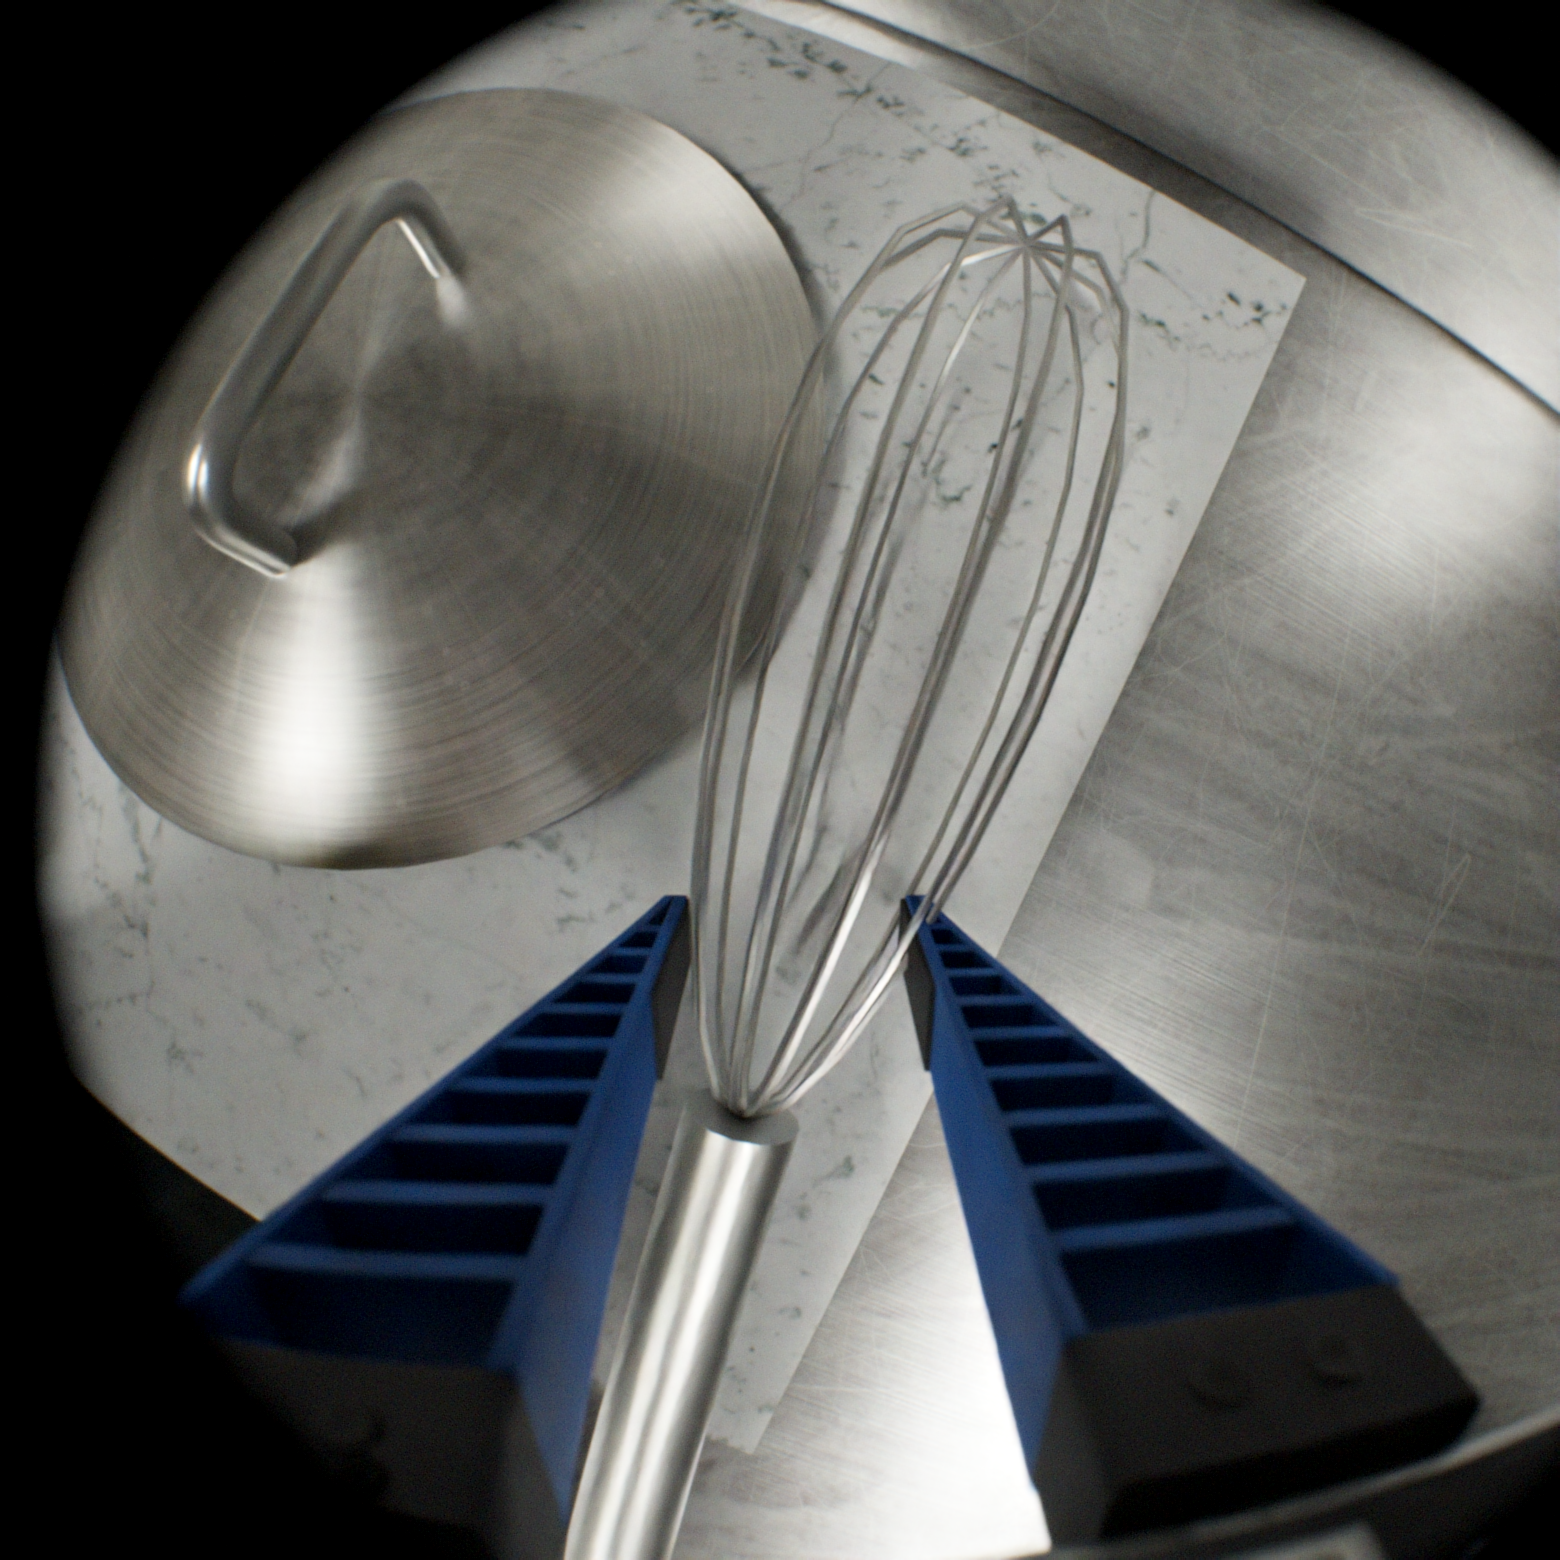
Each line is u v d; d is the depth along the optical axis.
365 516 0.140
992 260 0.173
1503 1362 0.182
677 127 0.165
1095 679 0.172
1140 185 0.179
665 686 0.153
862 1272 0.163
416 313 0.142
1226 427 0.179
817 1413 0.160
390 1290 0.058
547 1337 0.058
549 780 0.149
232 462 0.113
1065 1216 0.078
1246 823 0.178
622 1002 0.111
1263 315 0.181
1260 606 0.181
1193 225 0.180
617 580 0.149
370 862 0.145
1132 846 0.174
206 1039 0.144
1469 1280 0.181
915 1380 0.163
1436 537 0.188
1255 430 0.183
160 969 0.143
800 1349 0.158
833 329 0.114
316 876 0.149
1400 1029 0.181
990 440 0.171
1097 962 0.172
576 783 0.151
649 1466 0.130
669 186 0.156
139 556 0.134
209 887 0.146
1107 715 0.172
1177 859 0.175
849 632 0.165
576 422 0.146
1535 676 0.190
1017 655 0.154
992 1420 0.165
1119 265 0.177
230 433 0.110
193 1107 0.143
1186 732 0.177
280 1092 0.146
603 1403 0.136
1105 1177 0.077
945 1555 0.162
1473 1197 0.182
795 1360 0.157
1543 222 0.147
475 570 0.143
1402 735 0.184
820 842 0.163
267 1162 0.145
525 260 0.146
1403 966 0.182
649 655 0.151
